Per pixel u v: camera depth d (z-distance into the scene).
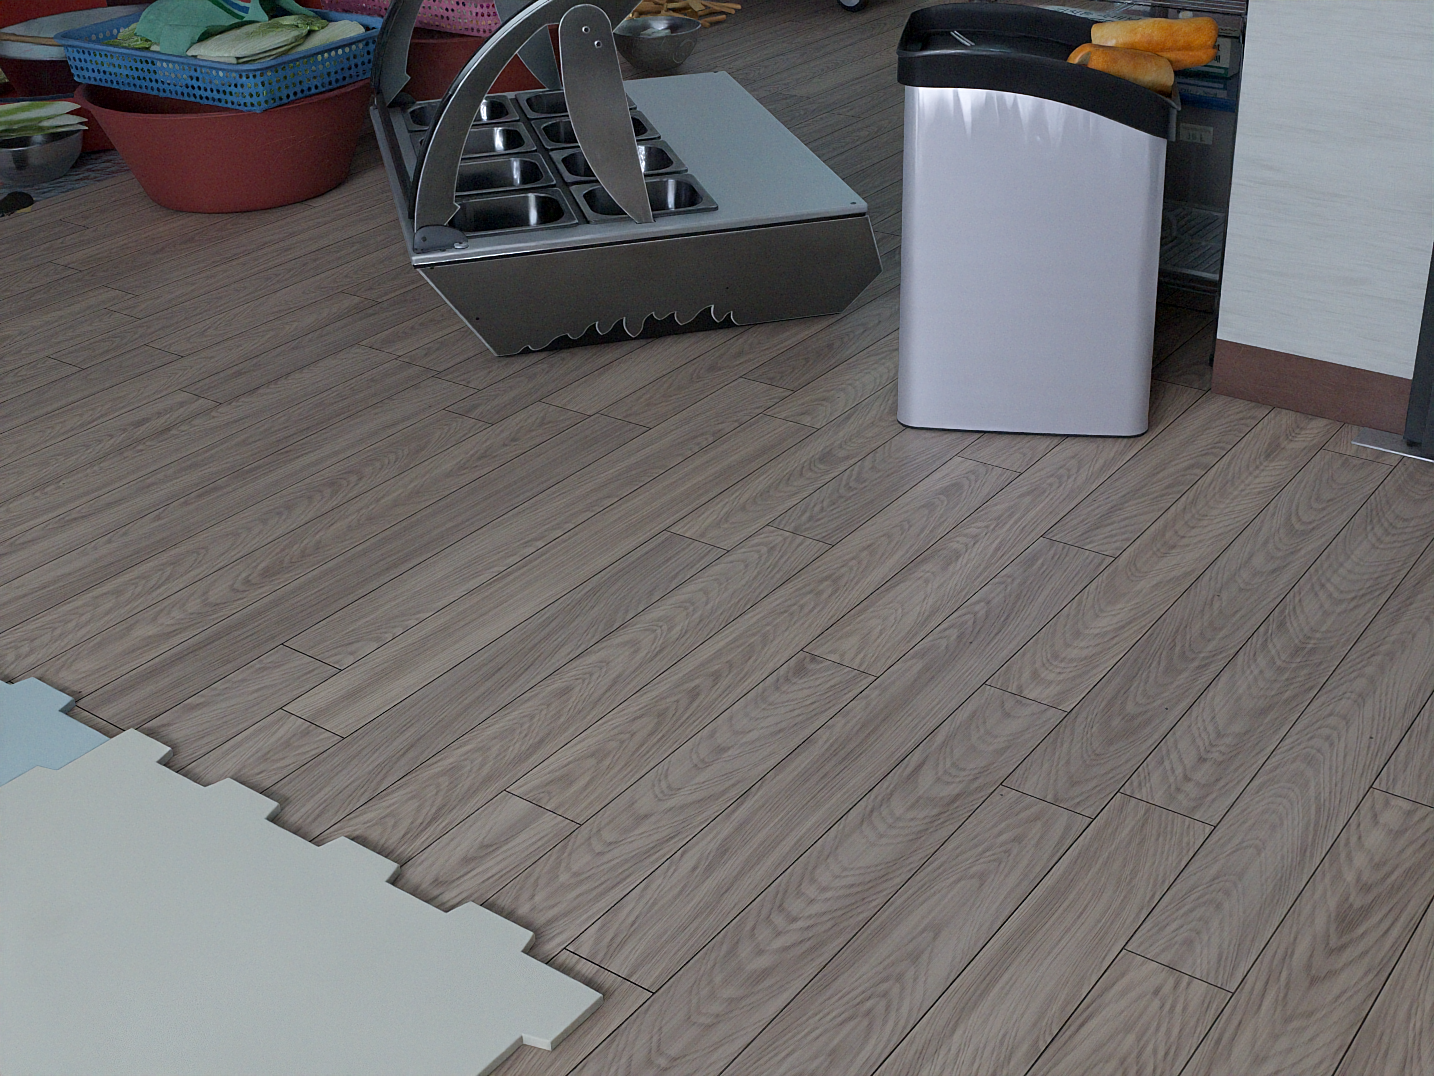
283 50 3.000
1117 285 2.059
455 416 2.279
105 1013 1.317
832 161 3.212
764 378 2.349
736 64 3.890
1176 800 1.515
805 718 1.646
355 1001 1.320
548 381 2.368
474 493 2.082
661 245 2.302
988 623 1.782
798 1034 1.288
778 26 4.209
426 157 2.194
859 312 2.547
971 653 1.734
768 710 1.660
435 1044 1.278
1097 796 1.524
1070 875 1.433
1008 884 1.427
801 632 1.781
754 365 2.389
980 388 2.148
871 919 1.396
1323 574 1.842
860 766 1.576
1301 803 1.504
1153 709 1.637
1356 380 2.131
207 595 1.892
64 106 3.325
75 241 2.979
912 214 2.068
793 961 1.357
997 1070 1.249
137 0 4.090
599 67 2.191
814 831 1.497
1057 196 2.022
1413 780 1.525
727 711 1.661
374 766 1.604
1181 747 1.582
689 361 2.410
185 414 2.318
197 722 1.677
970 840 1.478
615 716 1.661
